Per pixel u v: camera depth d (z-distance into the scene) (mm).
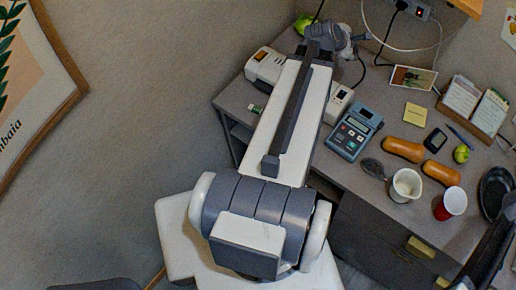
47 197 733
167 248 570
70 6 540
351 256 1390
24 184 645
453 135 986
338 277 529
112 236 1068
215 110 1203
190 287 1558
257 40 1176
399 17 977
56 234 818
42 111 599
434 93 1070
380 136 1007
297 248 395
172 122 1033
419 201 895
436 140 969
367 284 1497
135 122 892
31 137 600
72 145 737
